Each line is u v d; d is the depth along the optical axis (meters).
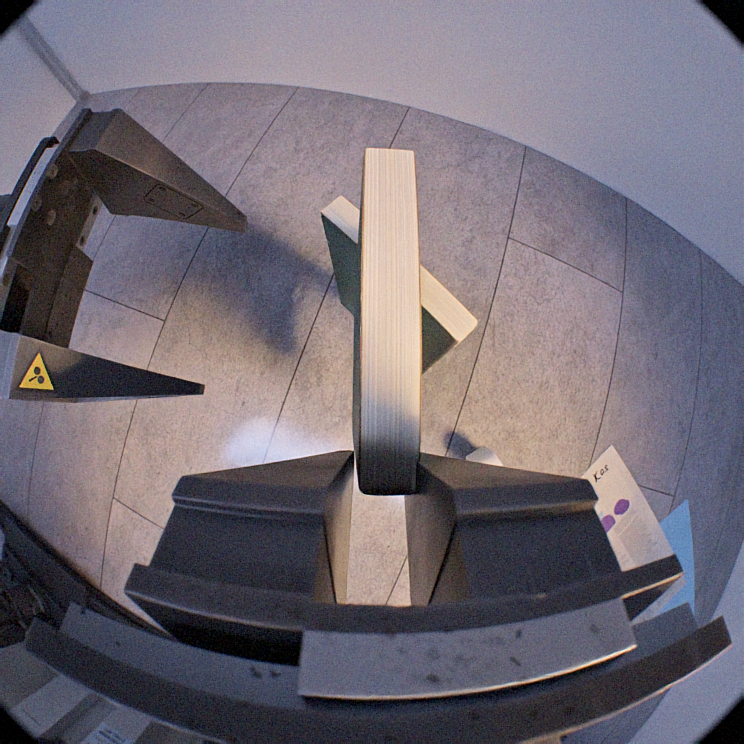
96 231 0.404
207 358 0.378
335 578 0.066
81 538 0.348
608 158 0.361
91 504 0.355
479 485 0.057
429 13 0.258
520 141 0.413
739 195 0.257
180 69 0.407
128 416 0.370
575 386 0.373
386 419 0.103
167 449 0.365
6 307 0.107
